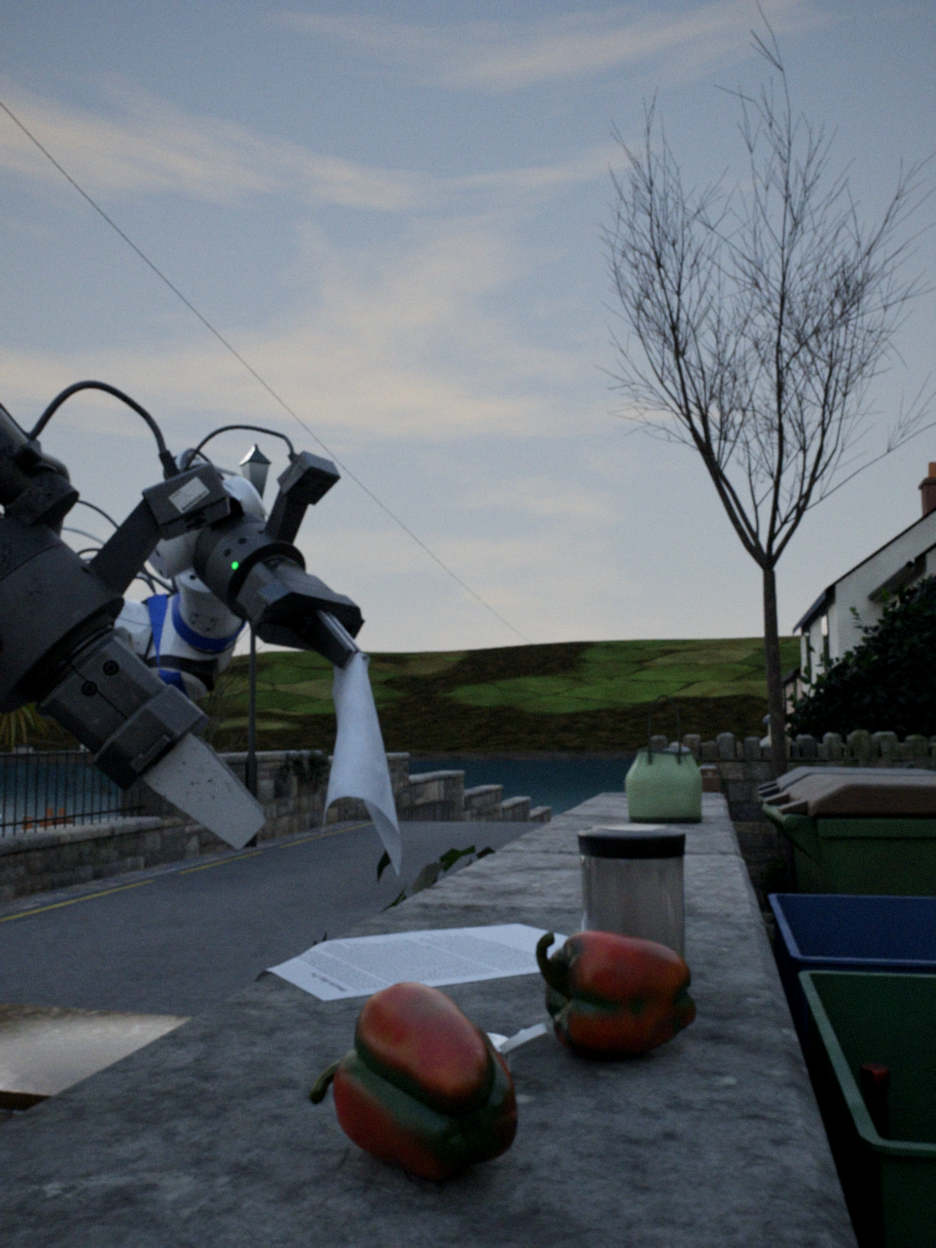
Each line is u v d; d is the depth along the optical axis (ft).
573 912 3.888
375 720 2.985
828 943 6.055
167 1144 1.658
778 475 19.296
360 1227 1.368
